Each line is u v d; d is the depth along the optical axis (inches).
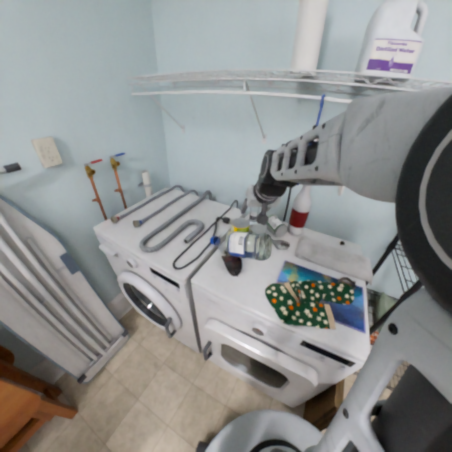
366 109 4.73
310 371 22.33
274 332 22.44
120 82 34.05
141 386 38.47
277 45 28.20
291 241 33.55
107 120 34.48
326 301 23.18
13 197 24.98
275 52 28.86
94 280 42.16
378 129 4.33
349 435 3.99
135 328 49.78
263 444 12.87
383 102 4.20
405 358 3.07
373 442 3.43
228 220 36.82
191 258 29.41
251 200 19.15
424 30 19.61
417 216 2.92
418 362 2.83
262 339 25.79
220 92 25.38
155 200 43.96
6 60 19.87
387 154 4.07
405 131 3.60
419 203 2.88
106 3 26.90
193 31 32.70
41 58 22.78
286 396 28.44
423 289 3.06
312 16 18.75
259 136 37.69
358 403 3.93
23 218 25.23
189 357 44.64
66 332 31.47
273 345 25.26
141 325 50.68
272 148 37.69
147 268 30.06
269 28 27.41
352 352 18.01
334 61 25.90
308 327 20.46
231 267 25.54
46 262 28.35
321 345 19.58
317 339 19.39
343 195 35.39
